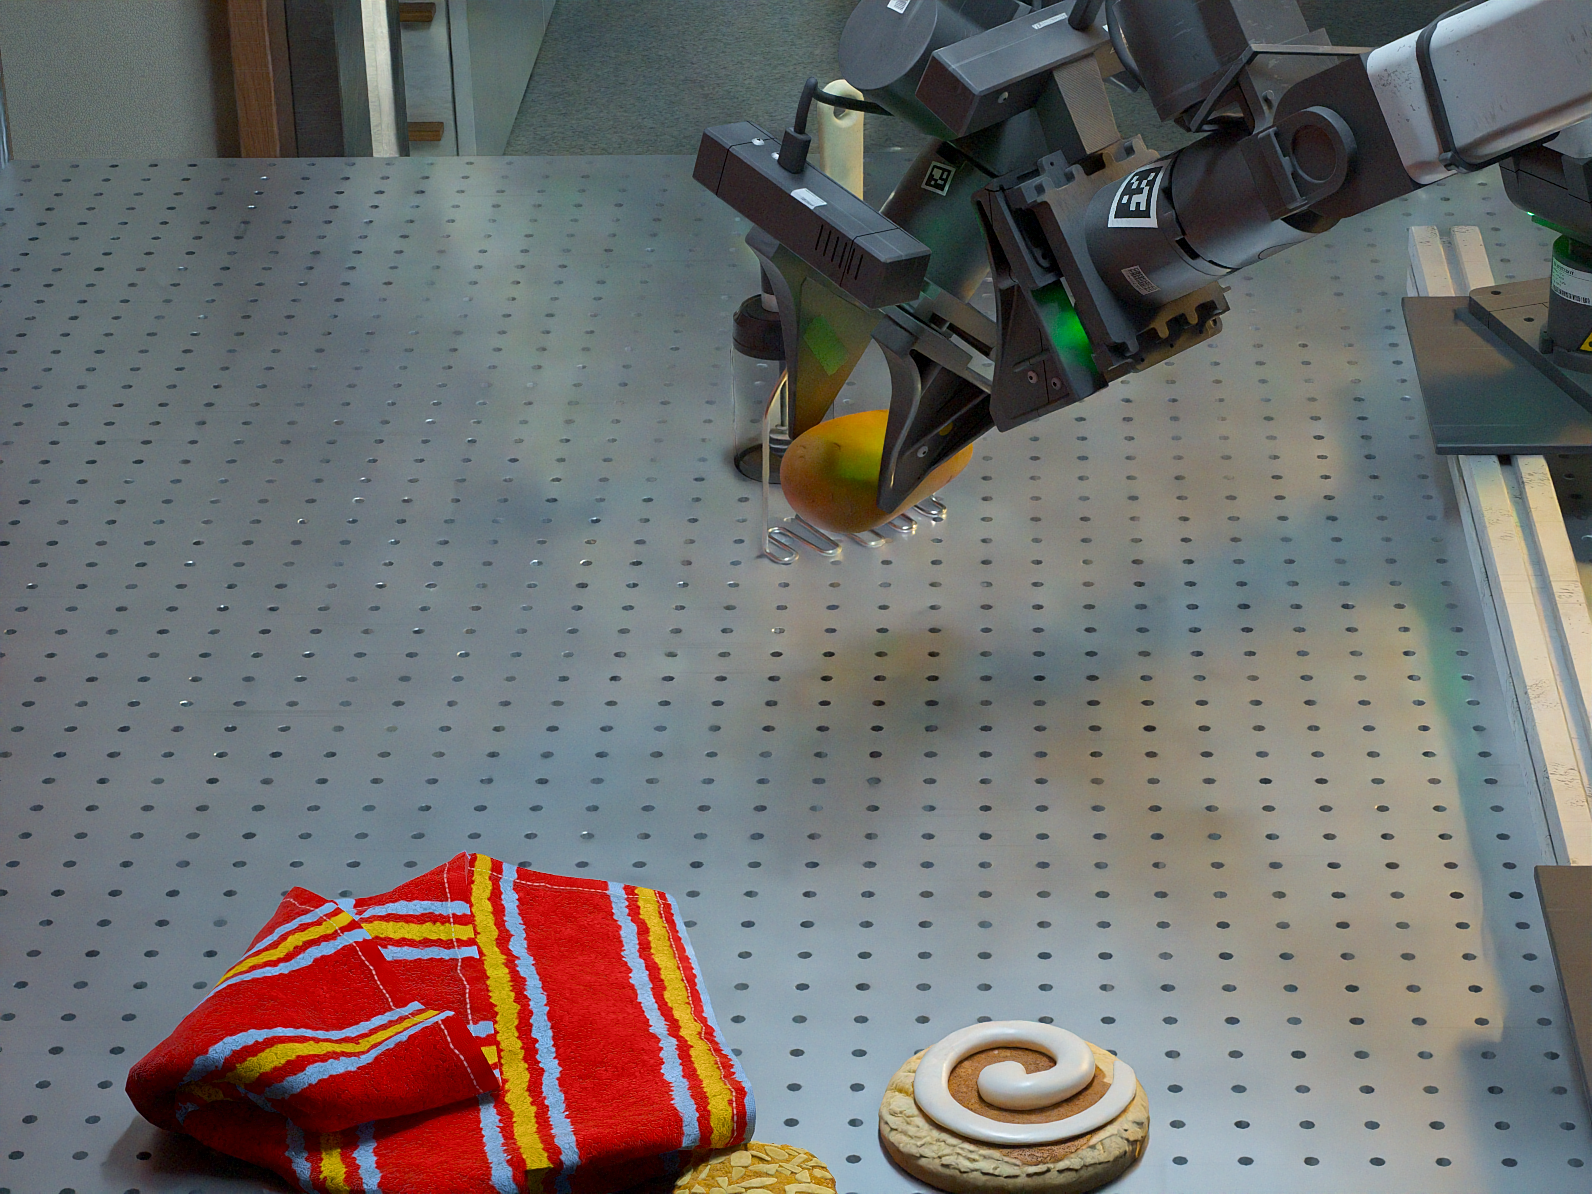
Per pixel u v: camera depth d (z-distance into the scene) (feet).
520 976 5.386
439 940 5.400
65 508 6.957
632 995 5.415
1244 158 5.339
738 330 6.884
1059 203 5.579
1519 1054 5.333
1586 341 6.843
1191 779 6.013
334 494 6.981
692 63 16.333
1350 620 6.462
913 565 6.678
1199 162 5.417
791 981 5.538
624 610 6.557
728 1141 5.073
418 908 5.438
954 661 6.369
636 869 5.818
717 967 5.575
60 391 7.407
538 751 6.140
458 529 6.844
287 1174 5.108
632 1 17.057
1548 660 6.042
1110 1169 5.083
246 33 9.036
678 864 5.828
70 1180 5.157
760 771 6.067
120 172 8.419
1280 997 5.472
